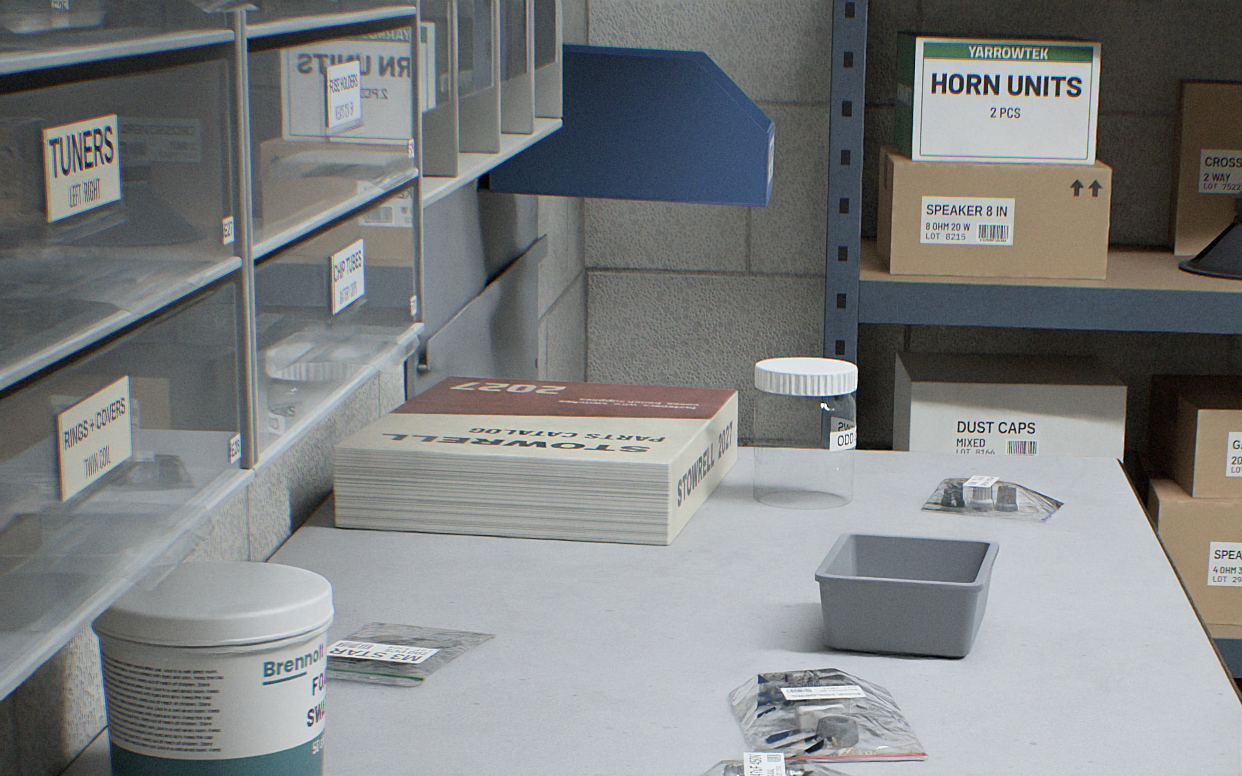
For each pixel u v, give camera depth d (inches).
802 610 53.45
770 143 86.43
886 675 48.85
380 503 59.21
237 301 29.44
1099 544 60.29
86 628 43.75
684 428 62.33
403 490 59.07
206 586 40.37
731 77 122.18
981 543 53.12
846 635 50.17
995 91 108.61
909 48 110.08
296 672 39.77
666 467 58.27
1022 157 109.43
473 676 47.94
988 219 108.75
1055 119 109.13
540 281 106.81
